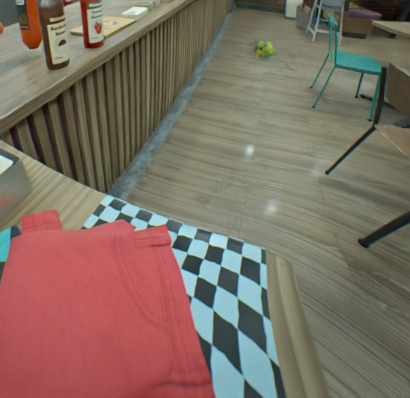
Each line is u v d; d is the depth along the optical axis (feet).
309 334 0.627
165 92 5.835
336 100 6.303
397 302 2.585
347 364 2.227
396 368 2.244
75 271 0.752
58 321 0.601
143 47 4.312
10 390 0.498
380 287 2.669
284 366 0.584
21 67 2.727
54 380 0.506
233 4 17.815
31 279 0.708
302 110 6.154
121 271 0.764
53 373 0.515
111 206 1.108
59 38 2.516
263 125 5.878
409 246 3.027
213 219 3.710
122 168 4.383
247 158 4.941
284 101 6.705
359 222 3.249
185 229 0.950
